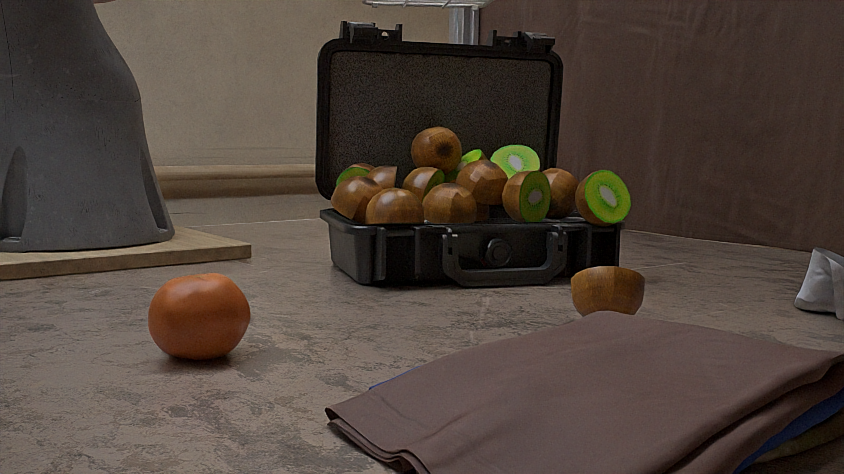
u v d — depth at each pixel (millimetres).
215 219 2309
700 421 318
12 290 708
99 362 494
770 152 1090
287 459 353
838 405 386
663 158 1212
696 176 1166
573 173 1354
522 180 801
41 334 557
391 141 929
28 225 818
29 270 764
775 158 1086
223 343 495
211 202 2296
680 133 1181
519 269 775
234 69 2295
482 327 606
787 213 1076
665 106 1203
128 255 825
